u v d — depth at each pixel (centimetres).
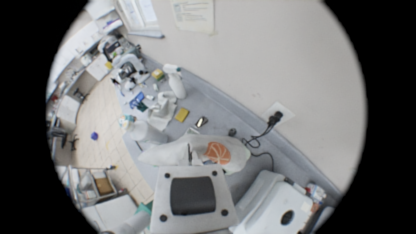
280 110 26.6
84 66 163.6
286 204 15.6
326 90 11.2
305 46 10.2
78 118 171.7
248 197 26.6
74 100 165.7
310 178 28.6
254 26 14.9
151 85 81.8
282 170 34.7
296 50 12.2
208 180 6.5
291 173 33.0
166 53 56.4
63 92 127.1
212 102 54.7
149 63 101.7
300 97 18.3
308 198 14.3
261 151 40.7
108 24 49.8
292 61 14.6
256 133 45.0
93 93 218.0
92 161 111.5
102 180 72.7
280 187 19.0
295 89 18.3
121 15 53.2
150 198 93.4
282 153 38.5
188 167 8.7
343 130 10.0
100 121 157.6
